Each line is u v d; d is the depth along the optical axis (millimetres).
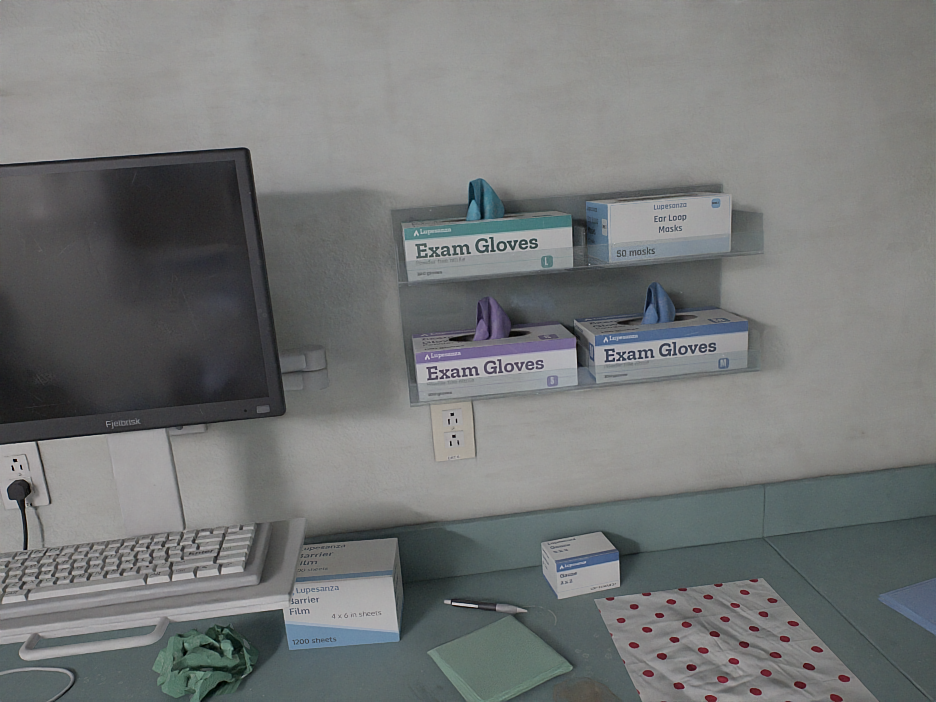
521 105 1155
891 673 1002
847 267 1280
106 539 1247
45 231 899
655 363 1136
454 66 1130
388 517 1295
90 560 945
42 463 1204
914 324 1320
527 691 1019
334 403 1235
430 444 1271
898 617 1116
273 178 1139
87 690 1088
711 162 1210
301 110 1120
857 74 1202
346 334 1210
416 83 1129
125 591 872
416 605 1238
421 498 1293
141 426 969
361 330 1211
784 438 1345
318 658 1121
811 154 1225
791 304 1285
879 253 1281
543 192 1191
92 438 1203
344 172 1149
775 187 1232
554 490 1318
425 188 1168
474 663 1063
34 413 950
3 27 1049
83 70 1074
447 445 1267
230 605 850
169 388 961
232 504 1257
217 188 909
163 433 1011
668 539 1345
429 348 1108
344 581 1119
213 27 1080
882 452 1375
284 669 1102
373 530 1291
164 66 1085
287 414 1230
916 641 1061
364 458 1264
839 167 1236
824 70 1195
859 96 1211
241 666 1099
